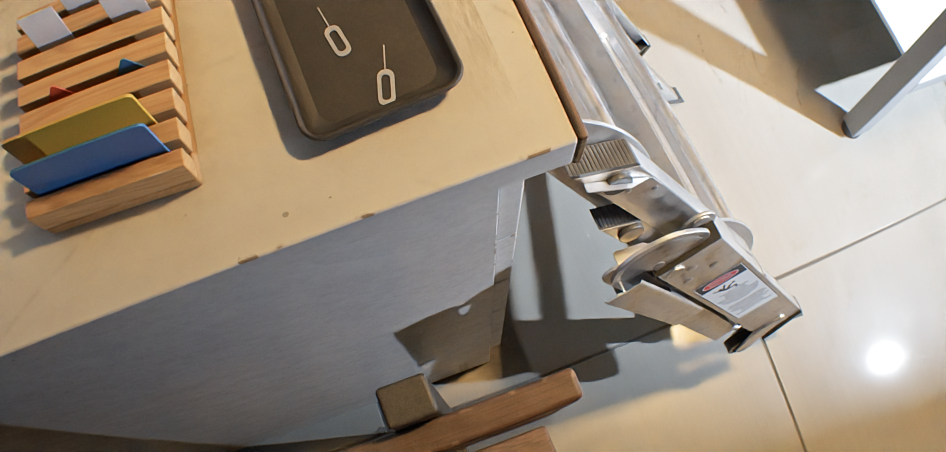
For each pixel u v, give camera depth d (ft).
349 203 1.267
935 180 4.275
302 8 1.349
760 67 4.477
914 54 3.415
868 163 4.309
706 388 4.000
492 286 2.242
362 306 1.899
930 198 4.246
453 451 2.015
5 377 1.384
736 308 2.862
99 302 1.231
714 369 4.025
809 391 3.975
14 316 1.226
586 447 3.937
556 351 4.072
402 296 1.952
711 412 3.966
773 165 4.314
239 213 1.266
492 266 2.002
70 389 1.647
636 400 3.994
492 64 1.326
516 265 4.194
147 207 1.273
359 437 3.975
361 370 2.829
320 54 1.324
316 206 1.267
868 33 4.541
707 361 4.037
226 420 2.861
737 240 2.574
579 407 3.993
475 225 1.597
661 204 2.057
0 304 1.232
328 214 1.263
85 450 2.469
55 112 1.218
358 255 1.498
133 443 2.656
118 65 1.237
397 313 2.120
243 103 1.318
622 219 2.088
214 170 1.287
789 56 4.496
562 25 2.936
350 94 1.302
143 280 1.240
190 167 1.215
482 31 1.343
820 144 4.344
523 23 1.351
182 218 1.266
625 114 2.716
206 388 2.165
